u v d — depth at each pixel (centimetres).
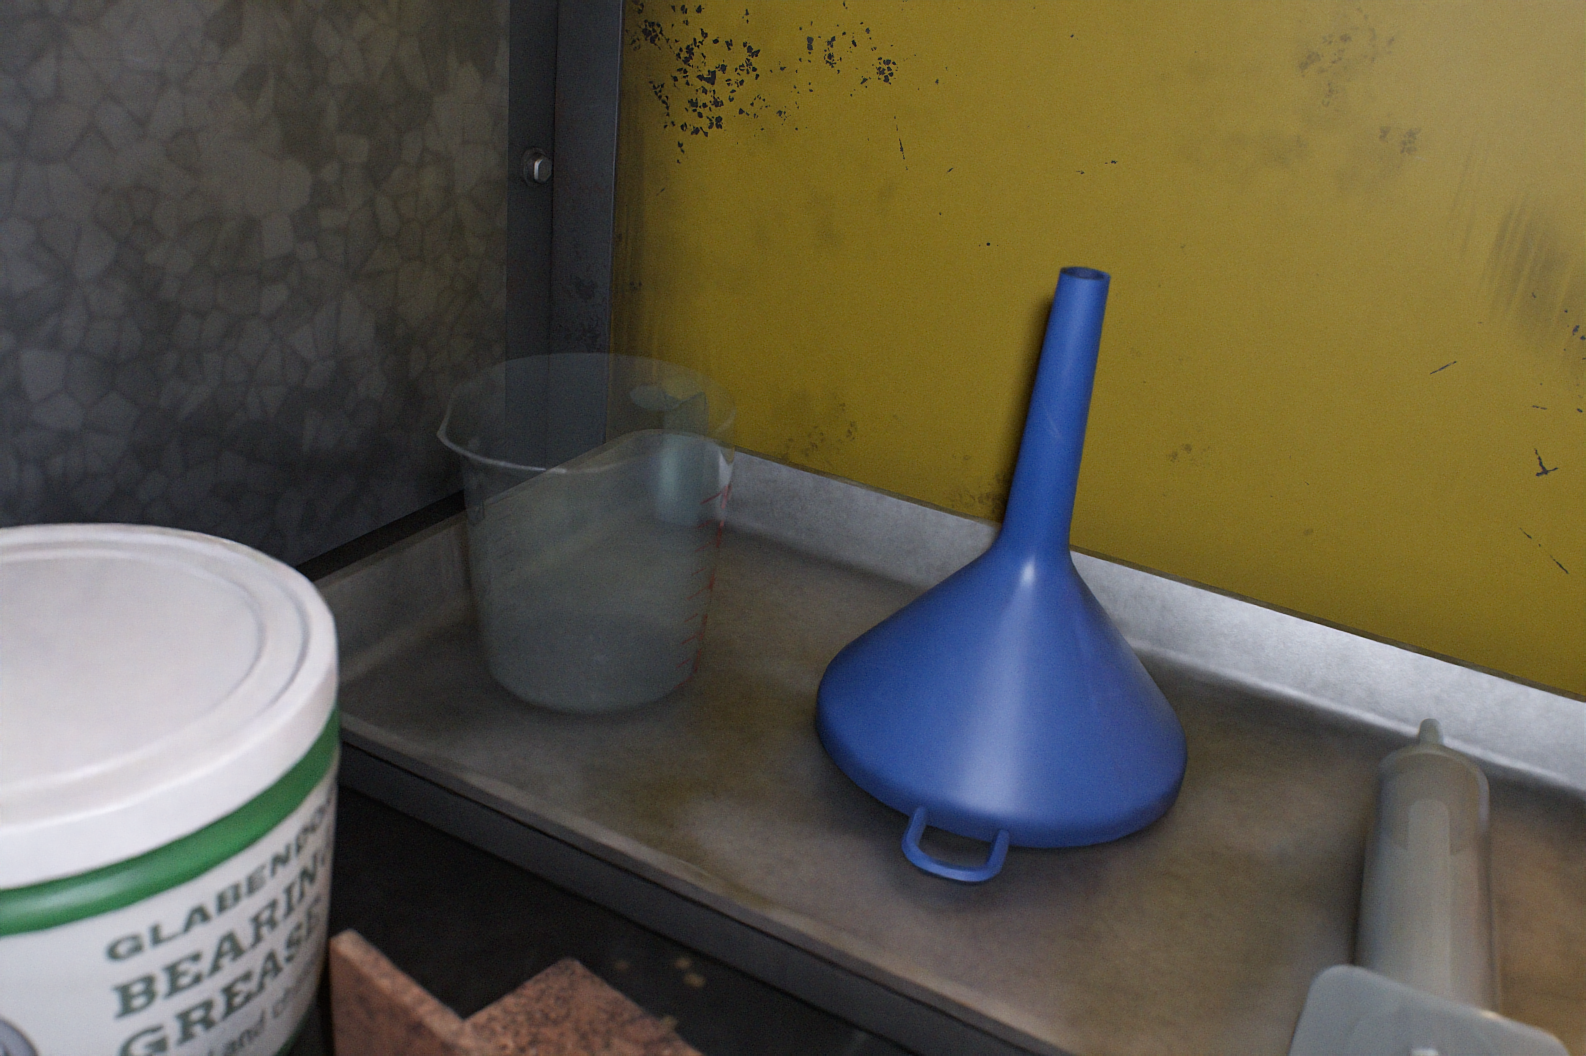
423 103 46.3
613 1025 29.1
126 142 36.9
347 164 44.1
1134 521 50.4
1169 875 36.3
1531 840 39.4
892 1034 29.4
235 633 26.6
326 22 41.7
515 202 52.5
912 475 54.1
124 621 26.6
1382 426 45.2
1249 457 47.6
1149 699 39.1
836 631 46.5
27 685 24.3
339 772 35.5
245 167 40.6
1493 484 44.2
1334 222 43.8
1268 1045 31.1
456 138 48.2
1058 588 37.9
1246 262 45.5
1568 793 41.6
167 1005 23.9
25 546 28.9
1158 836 37.8
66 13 34.4
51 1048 22.9
